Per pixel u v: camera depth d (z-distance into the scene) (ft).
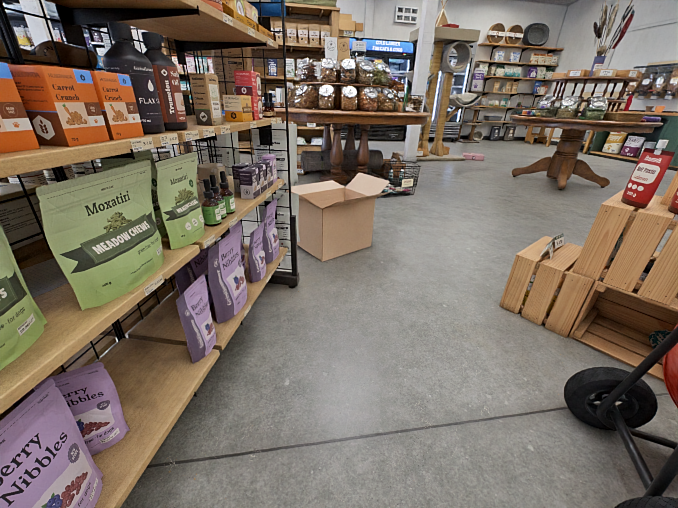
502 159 18.211
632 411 2.841
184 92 3.552
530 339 4.152
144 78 1.697
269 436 2.837
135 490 2.414
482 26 24.248
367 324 4.310
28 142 1.211
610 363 3.810
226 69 3.959
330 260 5.987
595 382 2.813
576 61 24.045
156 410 2.227
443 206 9.415
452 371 3.606
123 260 1.683
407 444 2.816
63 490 1.487
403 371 3.580
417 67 14.361
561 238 4.712
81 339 1.412
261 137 4.102
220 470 2.565
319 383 3.386
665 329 4.106
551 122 10.886
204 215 2.590
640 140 18.900
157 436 2.058
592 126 10.244
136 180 1.798
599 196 11.193
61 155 1.249
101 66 9.871
